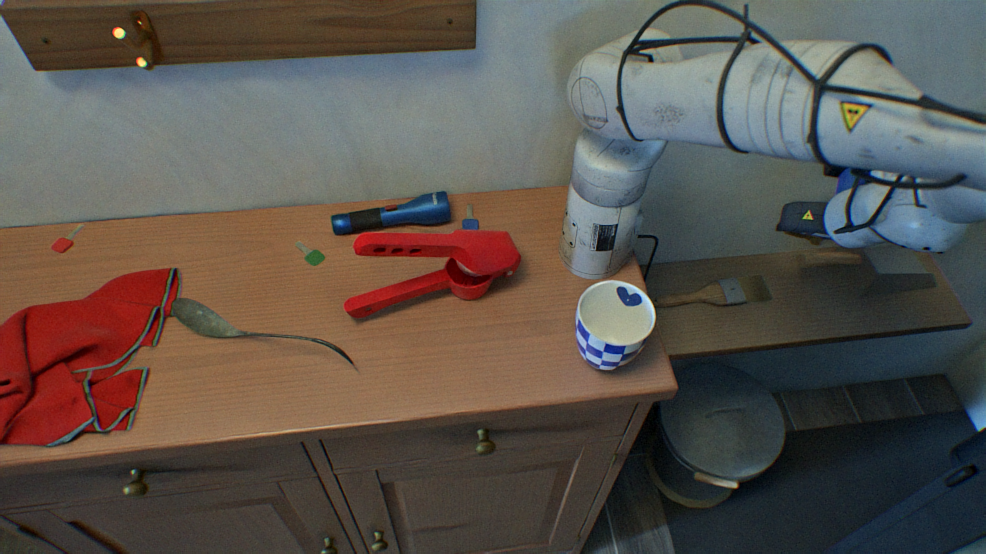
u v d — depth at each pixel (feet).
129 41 2.211
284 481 3.107
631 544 5.138
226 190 3.137
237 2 2.355
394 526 3.924
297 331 2.840
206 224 3.145
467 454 3.155
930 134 1.432
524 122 3.049
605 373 2.787
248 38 2.469
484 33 2.672
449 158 3.175
